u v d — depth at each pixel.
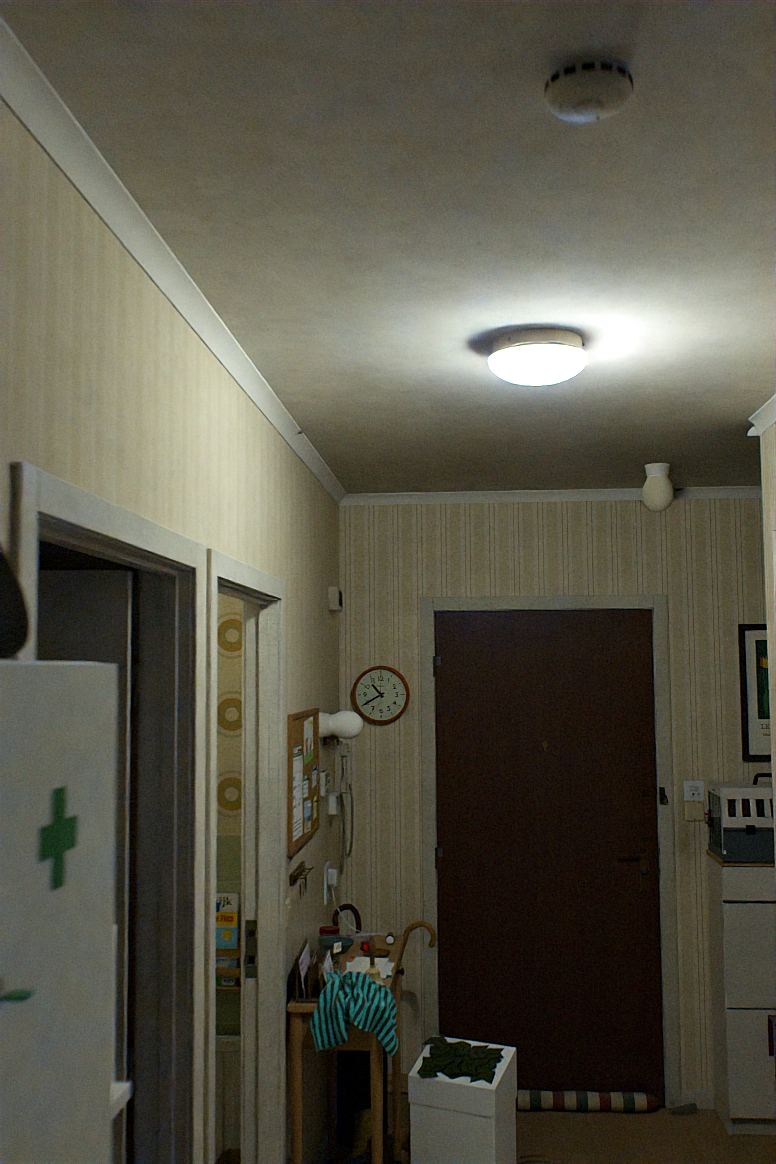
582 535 4.921
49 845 0.999
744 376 3.011
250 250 2.078
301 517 3.914
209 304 2.377
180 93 1.511
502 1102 3.642
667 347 2.731
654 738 4.830
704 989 4.734
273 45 1.397
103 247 1.830
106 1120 1.146
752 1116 4.397
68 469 1.658
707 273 2.219
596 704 4.859
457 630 4.926
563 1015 4.766
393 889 4.857
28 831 0.956
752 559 4.861
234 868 3.748
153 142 1.650
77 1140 1.062
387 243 2.049
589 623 4.889
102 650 2.305
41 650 2.295
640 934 4.770
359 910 4.860
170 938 2.301
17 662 0.983
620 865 4.798
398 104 1.545
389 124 1.602
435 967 4.806
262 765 3.377
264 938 3.336
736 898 4.466
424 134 1.632
